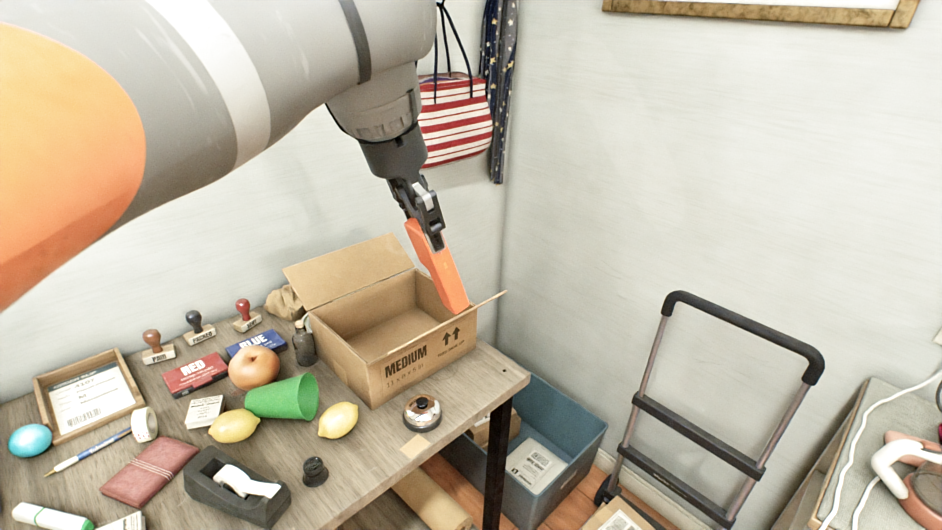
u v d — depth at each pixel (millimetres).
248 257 1061
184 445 754
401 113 490
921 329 937
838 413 1108
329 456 765
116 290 899
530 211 1584
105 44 235
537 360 1845
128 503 677
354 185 1183
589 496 1688
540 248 1613
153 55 255
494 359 988
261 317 1072
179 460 730
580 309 1582
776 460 1266
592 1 1174
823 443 1159
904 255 914
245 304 1000
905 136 852
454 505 1331
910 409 921
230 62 294
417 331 1050
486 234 1655
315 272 957
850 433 864
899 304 948
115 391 843
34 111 193
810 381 941
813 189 983
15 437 712
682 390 1403
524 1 1312
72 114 207
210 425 806
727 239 1147
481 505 1638
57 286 830
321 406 854
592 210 1402
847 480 774
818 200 983
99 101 221
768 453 1071
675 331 1347
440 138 1151
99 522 655
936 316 913
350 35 356
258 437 790
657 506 1639
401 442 795
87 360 880
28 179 187
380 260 1041
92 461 736
